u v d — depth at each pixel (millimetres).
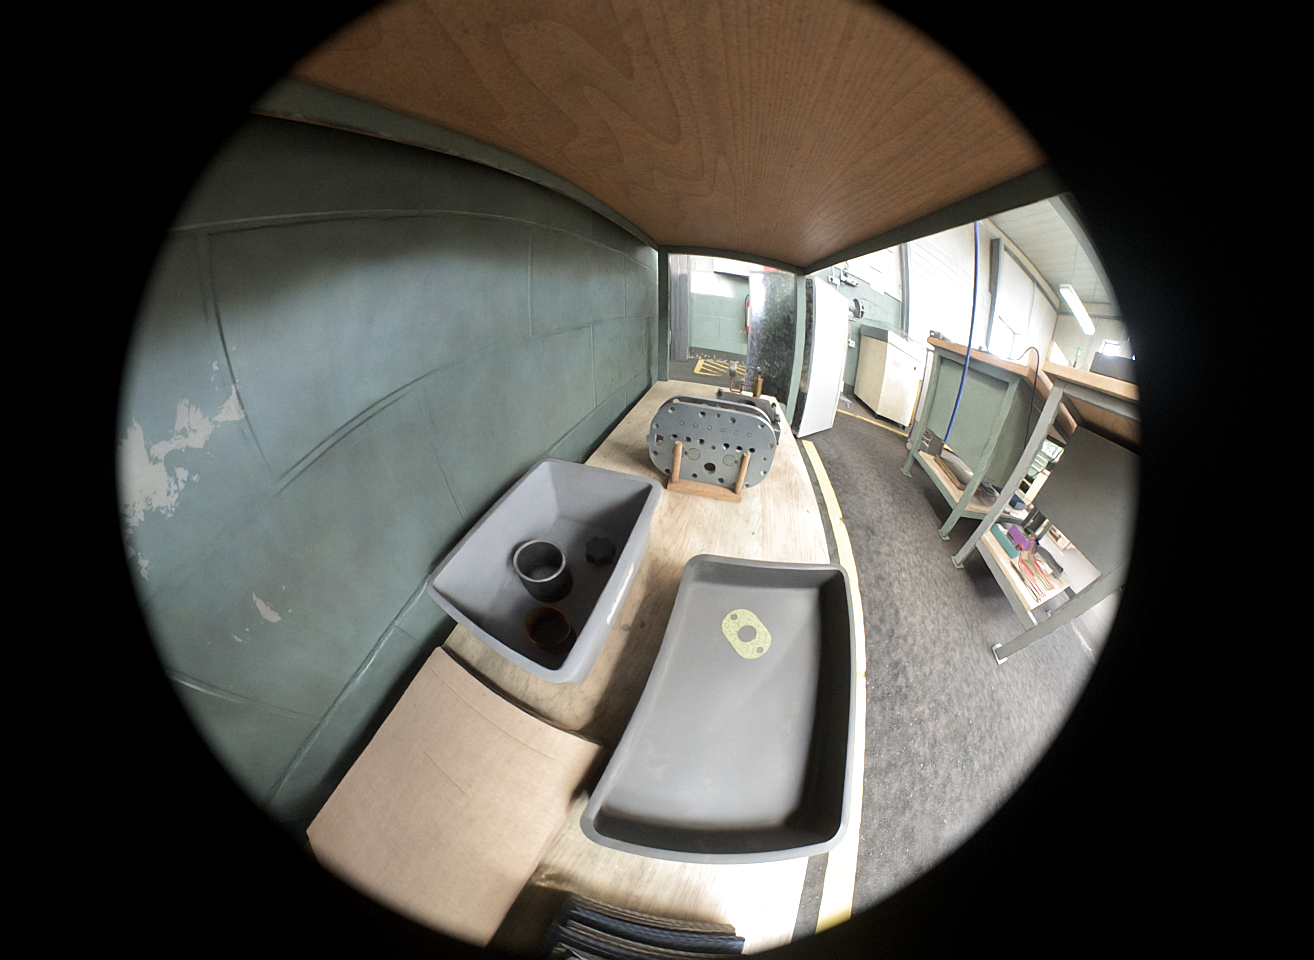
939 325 771
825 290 749
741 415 440
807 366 967
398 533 218
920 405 823
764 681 183
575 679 184
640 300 952
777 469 592
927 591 239
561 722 154
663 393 1041
